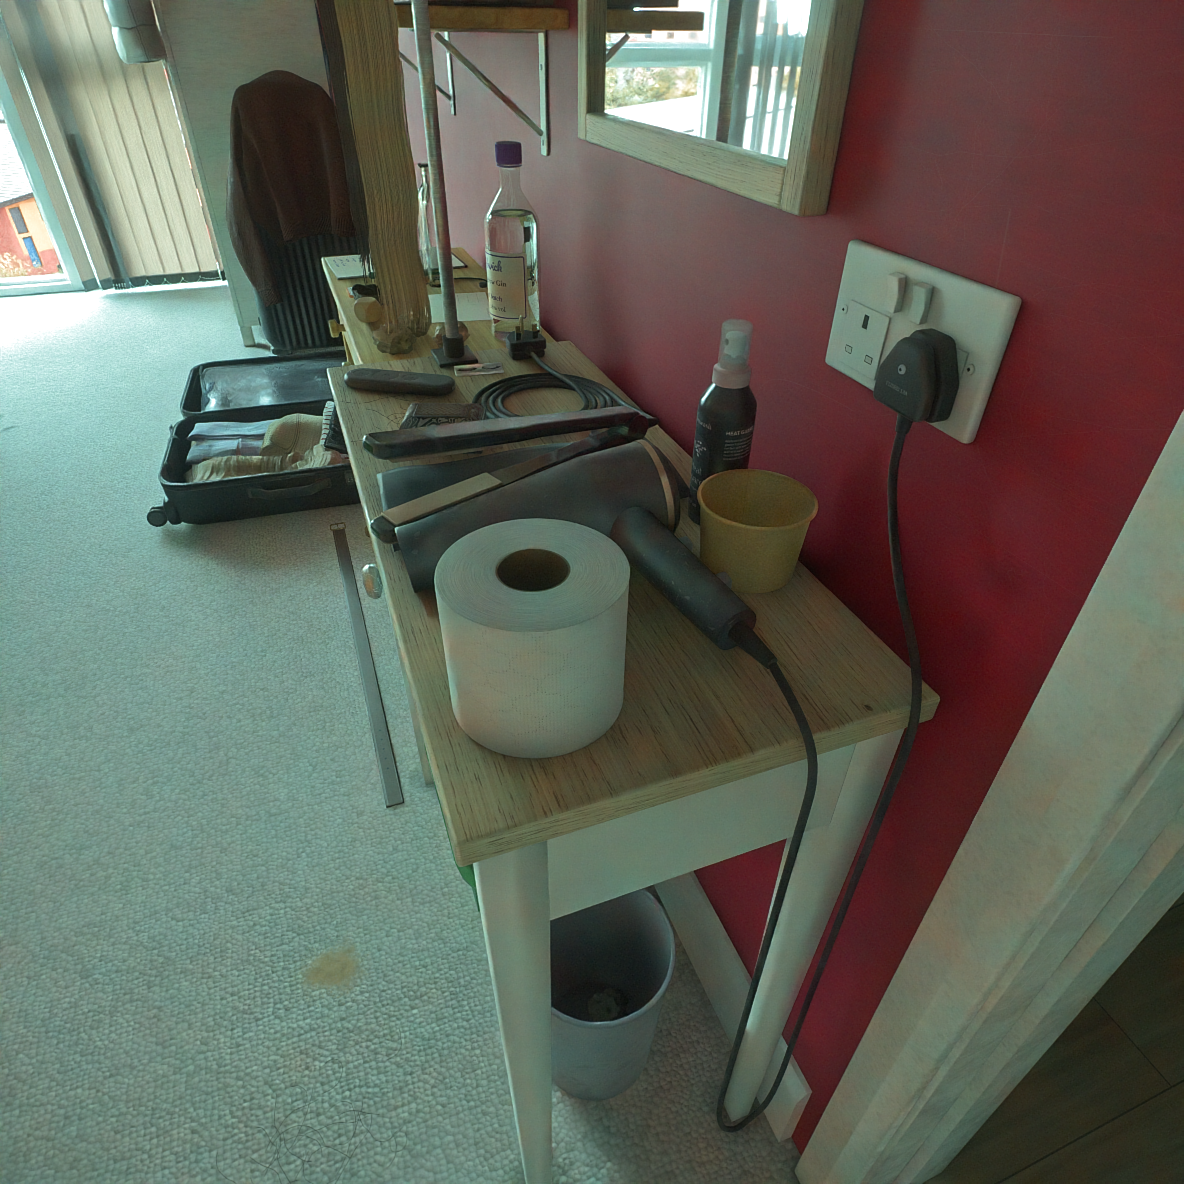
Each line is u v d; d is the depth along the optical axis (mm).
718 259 685
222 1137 935
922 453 499
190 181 3627
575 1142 936
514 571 452
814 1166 857
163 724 1479
